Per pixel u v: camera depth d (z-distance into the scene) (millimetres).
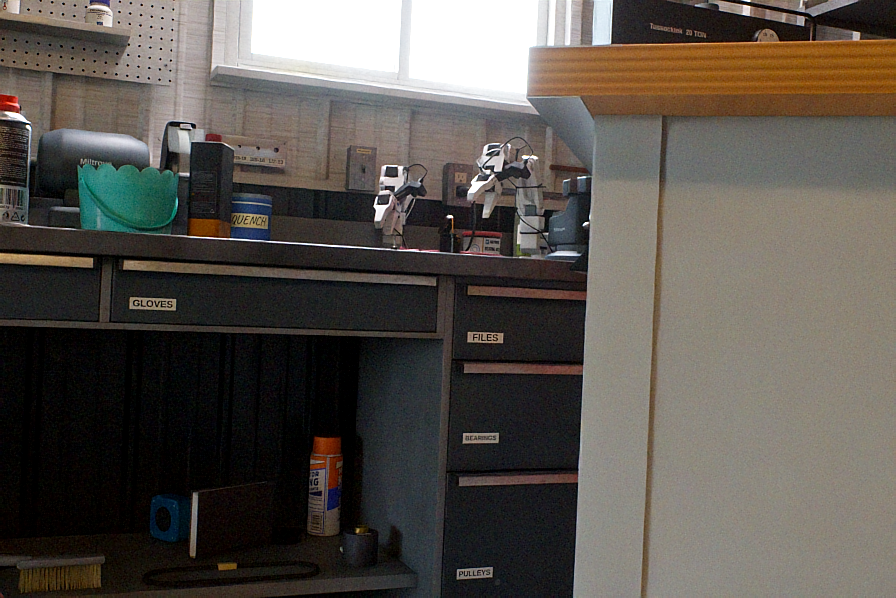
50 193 2230
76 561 2013
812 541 878
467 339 2181
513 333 2224
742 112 884
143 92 2513
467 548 2187
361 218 2749
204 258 1930
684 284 909
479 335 2192
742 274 896
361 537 2269
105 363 2498
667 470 909
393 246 2327
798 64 801
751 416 892
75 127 2466
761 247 893
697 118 909
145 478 2538
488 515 2205
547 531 2261
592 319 921
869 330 870
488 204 2259
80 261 1851
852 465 871
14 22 2300
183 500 2414
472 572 2191
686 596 903
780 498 885
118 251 1870
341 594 2715
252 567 2221
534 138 2949
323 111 2687
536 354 2246
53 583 2039
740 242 897
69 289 1871
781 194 890
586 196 2296
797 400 883
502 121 2905
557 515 2271
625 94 835
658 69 828
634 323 912
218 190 1998
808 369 881
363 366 2662
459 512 2178
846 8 3223
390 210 2407
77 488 2477
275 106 2655
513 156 2298
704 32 2727
